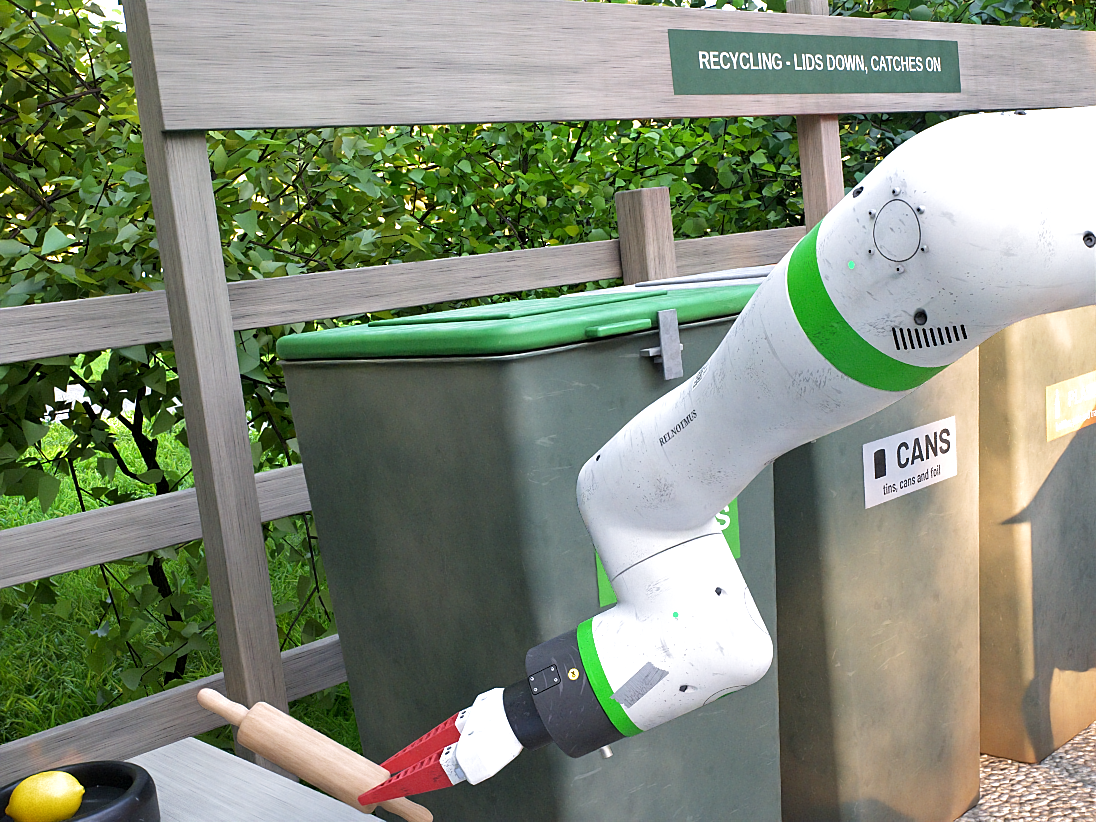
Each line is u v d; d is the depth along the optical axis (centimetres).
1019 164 70.7
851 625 197.2
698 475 98.2
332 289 245.2
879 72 308.7
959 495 216.0
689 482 99.1
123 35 291.6
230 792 136.4
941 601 214.3
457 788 177.5
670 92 260.3
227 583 199.7
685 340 167.3
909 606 207.8
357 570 185.1
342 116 208.9
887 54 310.8
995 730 244.6
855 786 201.1
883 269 75.1
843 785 201.0
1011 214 70.3
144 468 766.5
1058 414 236.9
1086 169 73.1
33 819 123.5
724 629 103.1
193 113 191.6
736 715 179.3
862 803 202.4
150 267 283.7
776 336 83.9
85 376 355.8
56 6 269.9
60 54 270.7
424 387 162.4
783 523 197.9
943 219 71.1
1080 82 376.5
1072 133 74.4
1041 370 231.5
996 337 227.1
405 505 171.8
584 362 156.1
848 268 77.3
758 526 179.6
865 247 75.9
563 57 240.8
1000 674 241.2
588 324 154.6
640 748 167.2
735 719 179.2
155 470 274.0
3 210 325.3
